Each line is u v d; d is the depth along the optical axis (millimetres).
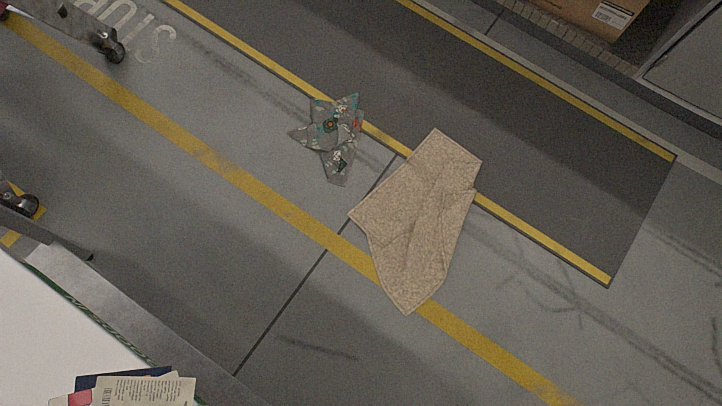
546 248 1560
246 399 1179
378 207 1570
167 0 1806
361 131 1673
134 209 1553
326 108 1686
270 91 1708
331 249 1535
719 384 1455
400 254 1536
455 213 1575
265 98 1699
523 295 1514
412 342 1456
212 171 1604
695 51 1446
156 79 1705
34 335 585
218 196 1578
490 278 1527
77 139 1621
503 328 1479
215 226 1545
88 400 563
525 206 1603
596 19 1599
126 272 1489
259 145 1641
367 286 1503
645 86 1705
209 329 1445
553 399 1419
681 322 1507
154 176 1591
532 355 1458
